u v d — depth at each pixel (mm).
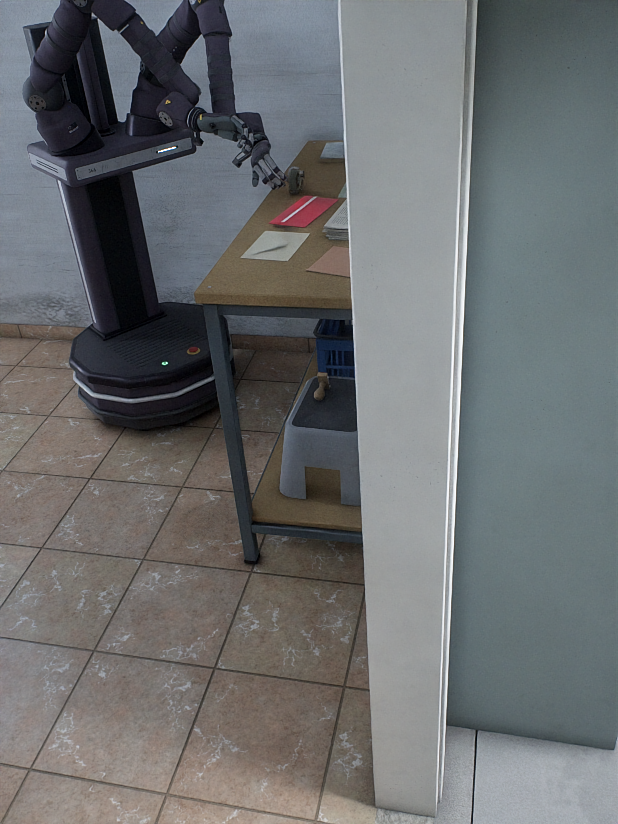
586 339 1194
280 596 2178
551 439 1310
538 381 1253
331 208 2176
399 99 844
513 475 1369
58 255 3279
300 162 2543
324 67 2628
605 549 1419
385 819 1648
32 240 3264
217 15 2159
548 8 957
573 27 963
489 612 1575
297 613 2124
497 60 1002
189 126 2140
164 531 2430
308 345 3254
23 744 1853
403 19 799
